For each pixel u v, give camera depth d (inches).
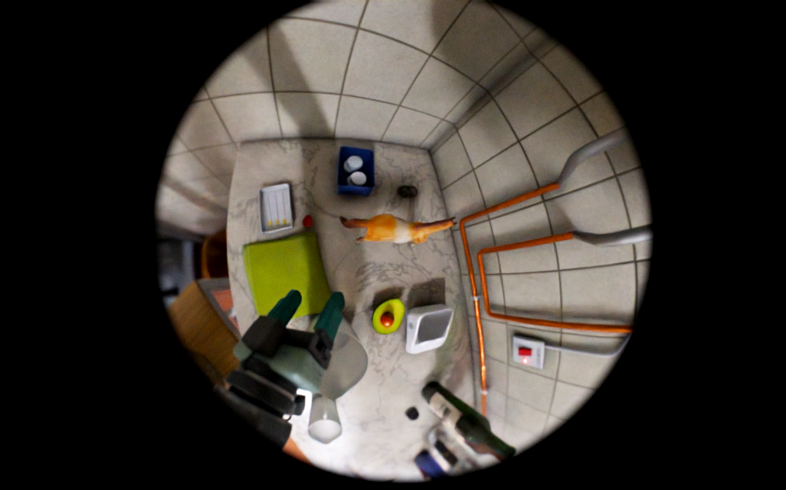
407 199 18.26
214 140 8.47
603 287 5.99
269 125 10.62
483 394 14.55
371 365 12.42
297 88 8.40
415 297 16.12
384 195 17.03
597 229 6.49
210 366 6.41
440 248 18.92
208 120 6.39
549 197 9.54
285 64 6.09
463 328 18.12
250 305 9.15
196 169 9.82
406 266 16.43
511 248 12.46
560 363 7.87
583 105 5.27
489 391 14.60
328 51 6.39
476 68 9.13
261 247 10.42
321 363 4.76
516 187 12.02
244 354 3.41
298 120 11.60
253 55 4.33
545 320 9.54
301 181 13.28
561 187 8.53
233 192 9.92
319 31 4.79
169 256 16.83
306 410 8.33
